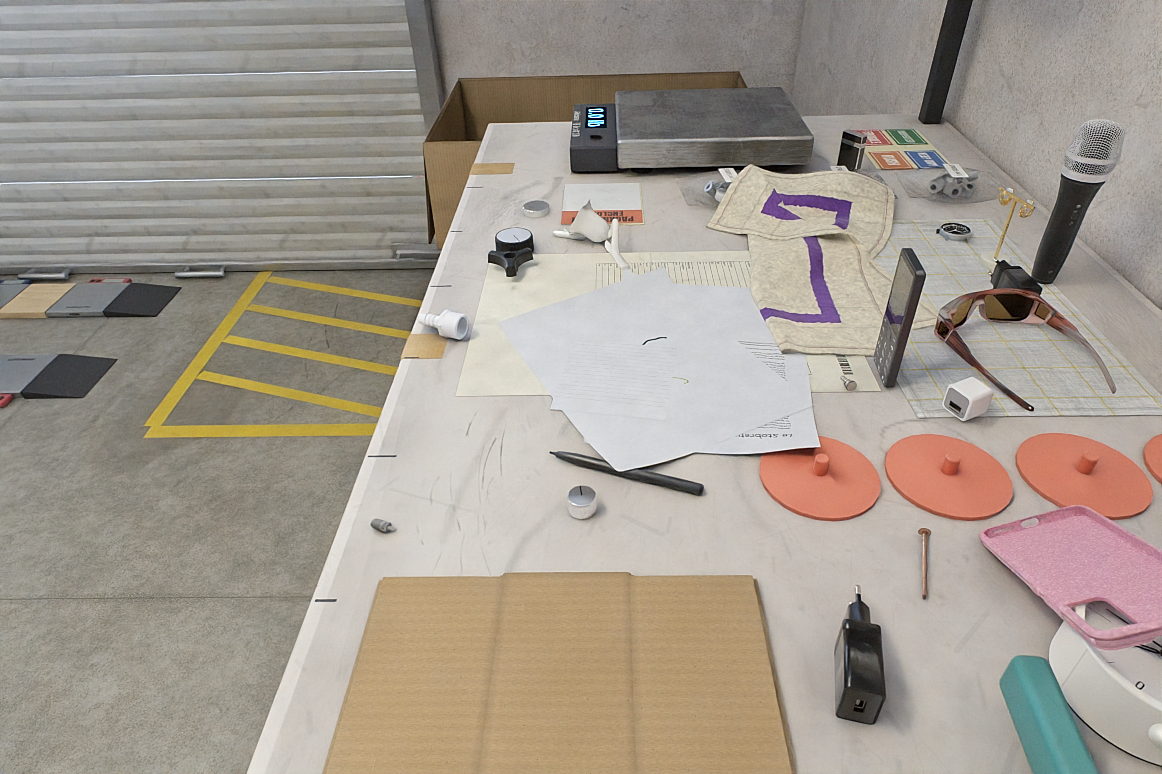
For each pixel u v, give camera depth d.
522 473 0.643
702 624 0.510
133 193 2.655
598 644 0.500
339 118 2.491
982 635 0.506
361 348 2.394
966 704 0.468
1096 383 0.718
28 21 2.327
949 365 0.748
